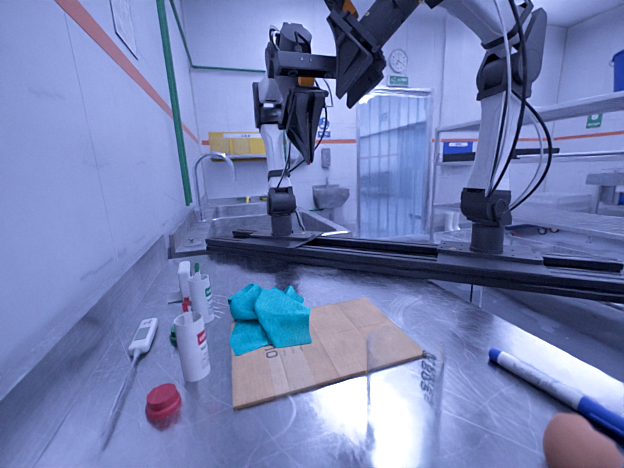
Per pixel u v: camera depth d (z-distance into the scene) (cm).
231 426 28.2
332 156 381.6
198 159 138.7
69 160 49.5
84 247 51.3
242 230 102.4
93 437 27.6
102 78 68.2
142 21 116.2
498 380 32.7
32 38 43.0
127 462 25.0
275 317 43.1
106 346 40.6
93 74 63.3
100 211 59.2
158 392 30.6
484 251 60.6
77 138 53.1
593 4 398.7
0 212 33.4
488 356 36.2
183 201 170.3
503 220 57.2
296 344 40.0
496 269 54.2
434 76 406.3
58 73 49.1
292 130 54.8
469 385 32.2
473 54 419.6
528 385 31.8
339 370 34.7
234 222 157.6
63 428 28.7
